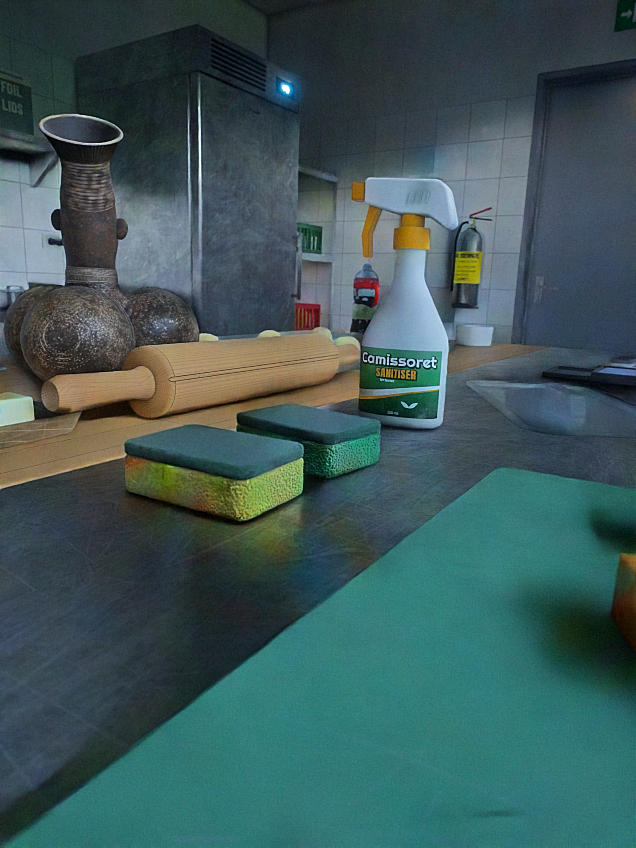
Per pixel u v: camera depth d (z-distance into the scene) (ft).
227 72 8.575
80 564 0.902
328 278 13.289
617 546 0.909
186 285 8.914
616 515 1.039
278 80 9.496
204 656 0.690
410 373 1.807
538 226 11.068
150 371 1.808
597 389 2.790
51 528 1.028
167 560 0.925
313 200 13.166
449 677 0.587
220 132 8.627
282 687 0.564
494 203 11.085
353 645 0.635
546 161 10.812
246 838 0.409
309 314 12.829
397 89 11.724
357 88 12.172
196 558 0.935
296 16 12.646
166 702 0.612
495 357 4.037
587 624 0.690
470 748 0.496
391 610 0.707
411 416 1.833
